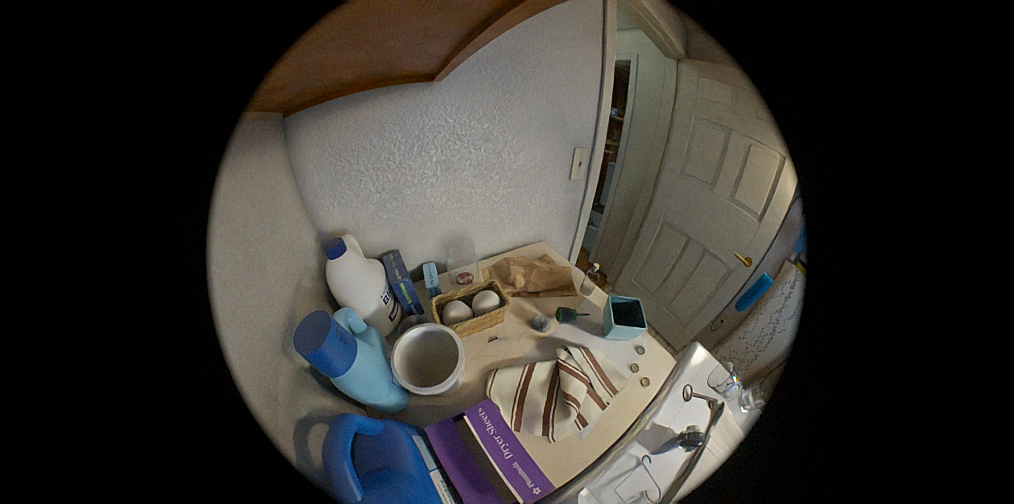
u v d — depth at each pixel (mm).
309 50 51
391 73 202
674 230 1058
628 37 724
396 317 402
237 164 72
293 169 219
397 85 252
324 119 211
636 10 283
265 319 112
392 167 347
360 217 363
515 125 428
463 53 157
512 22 89
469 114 362
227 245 67
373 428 144
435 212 461
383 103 261
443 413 276
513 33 269
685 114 689
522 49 304
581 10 253
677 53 469
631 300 395
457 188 455
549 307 487
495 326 441
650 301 1354
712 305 844
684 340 1066
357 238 382
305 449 69
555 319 458
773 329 413
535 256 653
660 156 994
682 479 104
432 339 329
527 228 658
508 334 425
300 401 111
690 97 601
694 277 967
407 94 274
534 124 449
